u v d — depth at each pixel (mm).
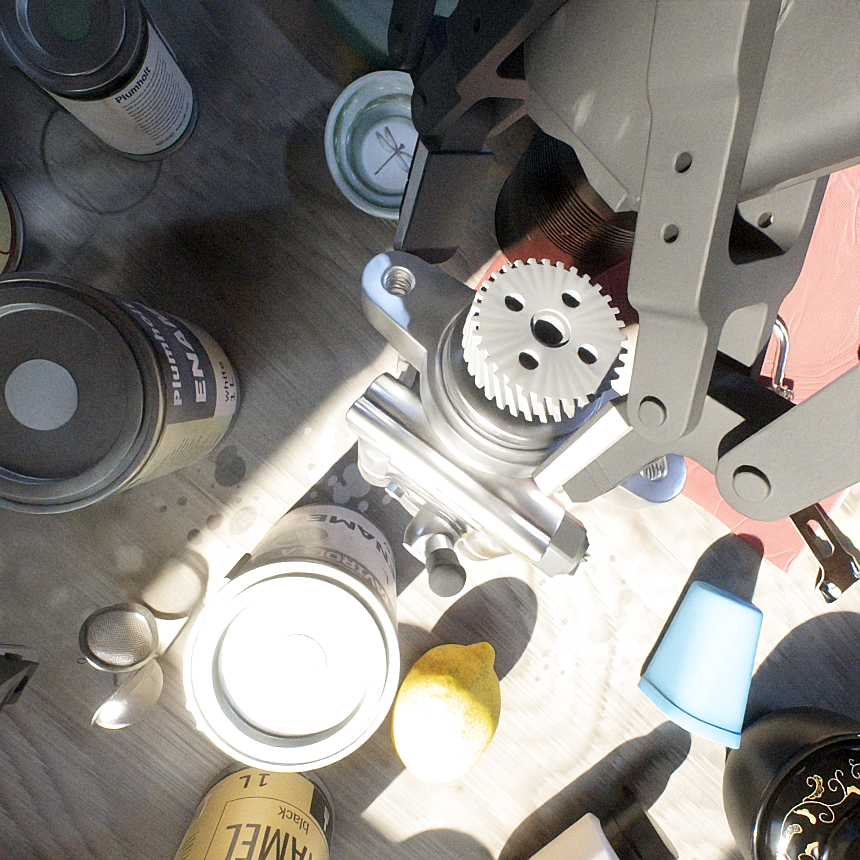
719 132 59
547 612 378
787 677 403
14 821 352
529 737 386
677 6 57
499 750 384
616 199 81
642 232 71
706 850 410
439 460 137
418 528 144
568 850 356
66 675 347
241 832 302
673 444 87
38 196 320
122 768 357
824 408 62
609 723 391
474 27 90
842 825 315
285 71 328
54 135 318
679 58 59
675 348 77
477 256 351
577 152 85
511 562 372
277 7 325
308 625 239
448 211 140
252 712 240
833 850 313
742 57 54
